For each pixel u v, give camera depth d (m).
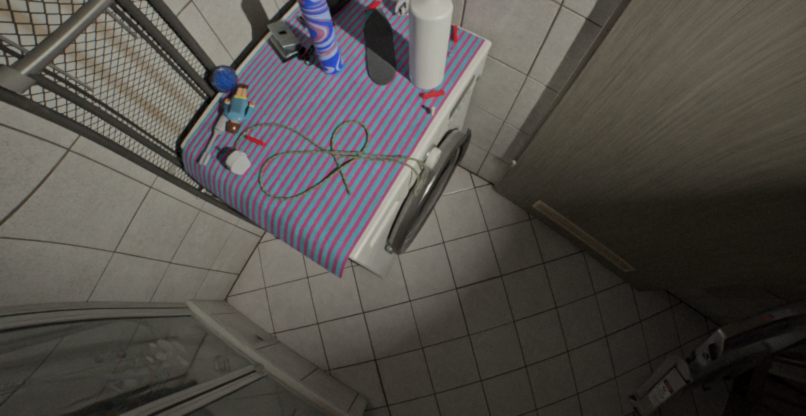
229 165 0.642
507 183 1.407
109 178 0.636
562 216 1.335
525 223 1.528
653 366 1.382
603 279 1.473
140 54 0.551
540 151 1.057
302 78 0.734
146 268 0.883
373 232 0.675
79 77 0.476
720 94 0.491
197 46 0.629
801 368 1.175
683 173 0.706
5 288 0.547
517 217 1.534
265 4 0.798
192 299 1.201
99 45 0.481
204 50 0.710
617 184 0.932
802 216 0.577
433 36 0.559
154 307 0.949
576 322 1.435
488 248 1.506
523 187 1.347
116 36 0.494
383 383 1.389
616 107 0.696
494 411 1.360
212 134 0.708
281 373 1.112
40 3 0.413
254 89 0.731
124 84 0.553
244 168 0.678
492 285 1.473
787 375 1.198
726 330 0.804
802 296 0.886
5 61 0.413
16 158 0.471
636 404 1.251
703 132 0.576
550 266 1.488
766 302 1.014
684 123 0.594
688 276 1.048
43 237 0.555
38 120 0.469
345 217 0.667
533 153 1.093
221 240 1.219
